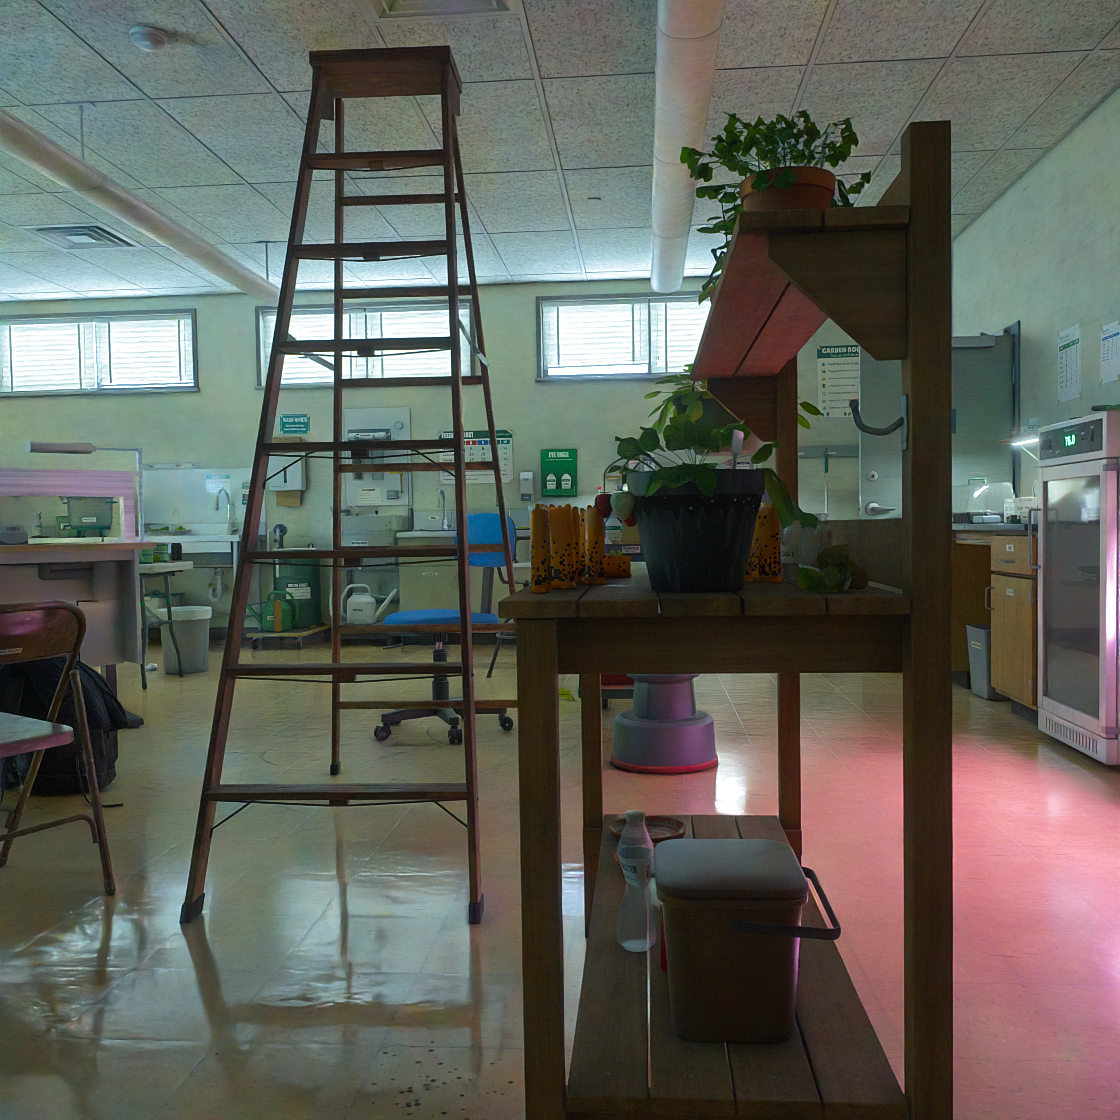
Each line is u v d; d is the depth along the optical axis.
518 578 6.318
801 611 1.148
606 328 8.749
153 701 5.770
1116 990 2.044
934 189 1.125
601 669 1.220
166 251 7.558
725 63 4.629
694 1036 1.319
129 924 2.479
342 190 3.467
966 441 6.405
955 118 5.309
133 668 7.202
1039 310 5.985
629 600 1.163
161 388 9.121
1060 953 2.222
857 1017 1.379
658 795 3.578
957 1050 1.823
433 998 2.060
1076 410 5.494
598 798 2.334
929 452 1.137
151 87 4.776
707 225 7.125
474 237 7.329
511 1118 1.637
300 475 8.833
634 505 1.288
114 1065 1.822
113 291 8.772
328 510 8.947
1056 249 5.728
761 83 4.846
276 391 2.923
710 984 1.309
